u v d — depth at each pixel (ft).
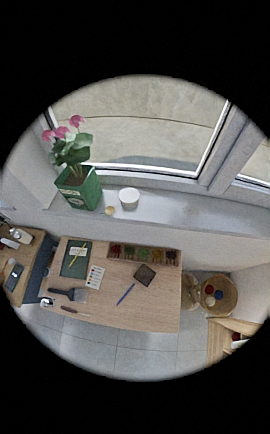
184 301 2.879
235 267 3.326
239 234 1.337
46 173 1.264
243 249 1.887
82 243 2.144
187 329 3.451
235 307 3.436
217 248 1.956
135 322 1.653
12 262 1.696
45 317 3.368
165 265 2.026
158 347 3.196
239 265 3.048
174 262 2.066
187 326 3.496
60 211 1.373
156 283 1.928
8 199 1.249
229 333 2.565
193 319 3.595
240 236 1.381
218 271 4.123
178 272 2.016
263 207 1.536
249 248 1.819
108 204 1.434
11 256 1.788
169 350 3.151
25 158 0.934
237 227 1.356
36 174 1.120
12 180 0.927
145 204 1.449
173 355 3.074
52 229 2.058
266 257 2.214
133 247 2.120
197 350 3.125
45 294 1.738
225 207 1.485
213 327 3.183
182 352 3.113
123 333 3.369
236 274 3.771
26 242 1.726
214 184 1.272
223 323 2.794
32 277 1.833
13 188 1.041
